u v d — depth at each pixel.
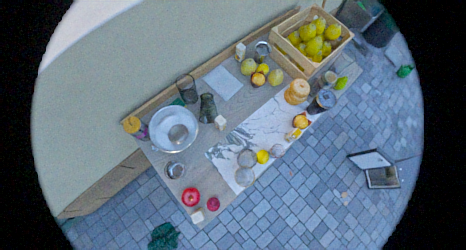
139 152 1.155
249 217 1.457
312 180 1.578
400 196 1.551
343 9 1.695
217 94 0.890
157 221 1.408
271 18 1.007
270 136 0.833
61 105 0.495
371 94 1.914
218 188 0.751
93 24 0.406
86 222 1.355
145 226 1.389
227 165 0.781
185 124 0.826
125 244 1.331
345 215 1.488
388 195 1.556
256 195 1.517
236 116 0.858
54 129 0.534
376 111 1.846
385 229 1.442
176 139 0.806
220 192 0.746
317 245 1.401
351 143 1.709
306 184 1.565
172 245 1.324
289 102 0.873
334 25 0.838
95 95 0.576
